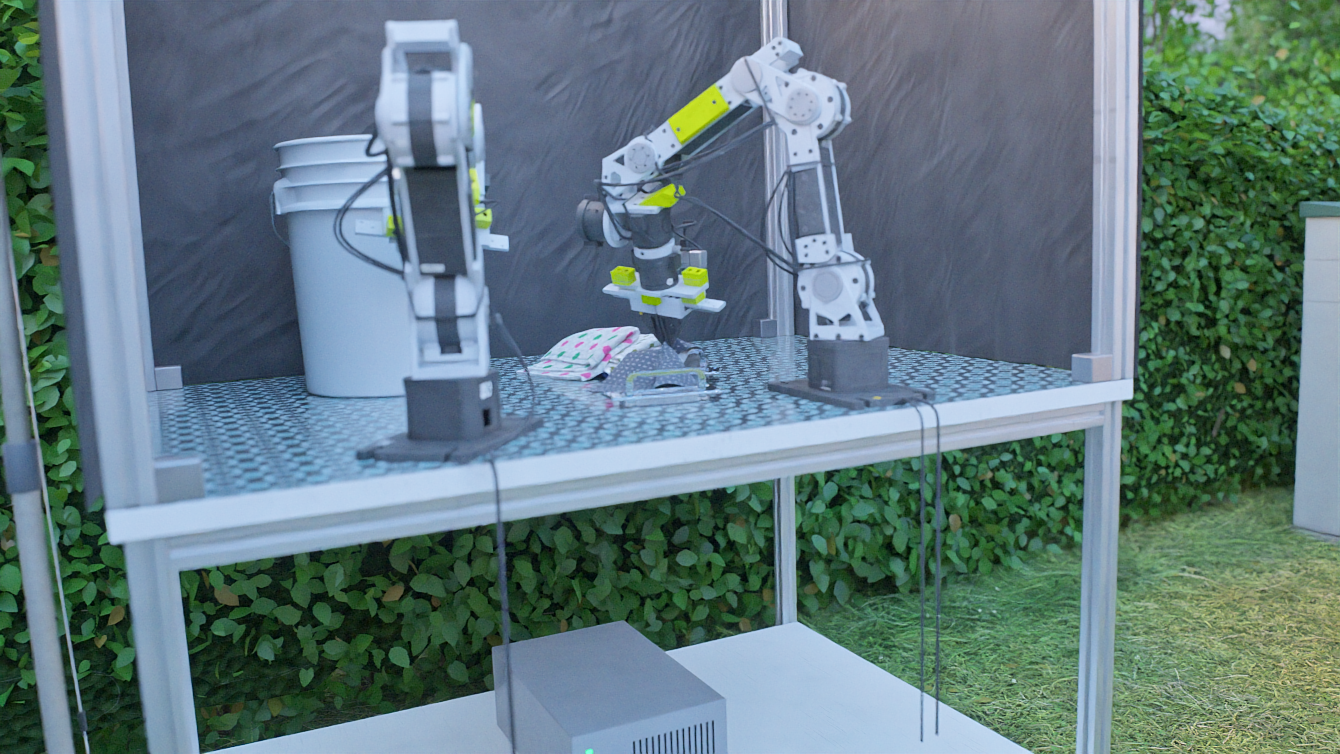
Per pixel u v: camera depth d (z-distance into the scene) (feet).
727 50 6.887
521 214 6.360
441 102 3.085
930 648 8.522
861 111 6.344
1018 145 5.208
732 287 7.093
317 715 7.383
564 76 6.398
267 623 6.864
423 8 5.984
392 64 3.304
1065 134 4.913
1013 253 5.296
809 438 3.906
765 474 3.874
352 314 4.823
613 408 4.354
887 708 5.986
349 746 5.734
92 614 6.357
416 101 3.077
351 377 4.880
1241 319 11.395
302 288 4.940
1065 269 4.993
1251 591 9.646
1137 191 4.592
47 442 6.172
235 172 5.640
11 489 3.353
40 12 2.729
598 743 4.838
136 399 2.875
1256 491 12.724
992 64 5.300
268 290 5.765
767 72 4.326
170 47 5.411
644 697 5.175
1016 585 9.975
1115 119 4.472
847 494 9.114
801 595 9.015
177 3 5.407
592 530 7.768
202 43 5.494
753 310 7.166
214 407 4.766
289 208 4.837
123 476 2.905
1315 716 7.122
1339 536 11.030
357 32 5.842
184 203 5.524
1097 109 4.553
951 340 5.778
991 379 4.792
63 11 2.696
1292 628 8.732
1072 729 7.171
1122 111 4.474
